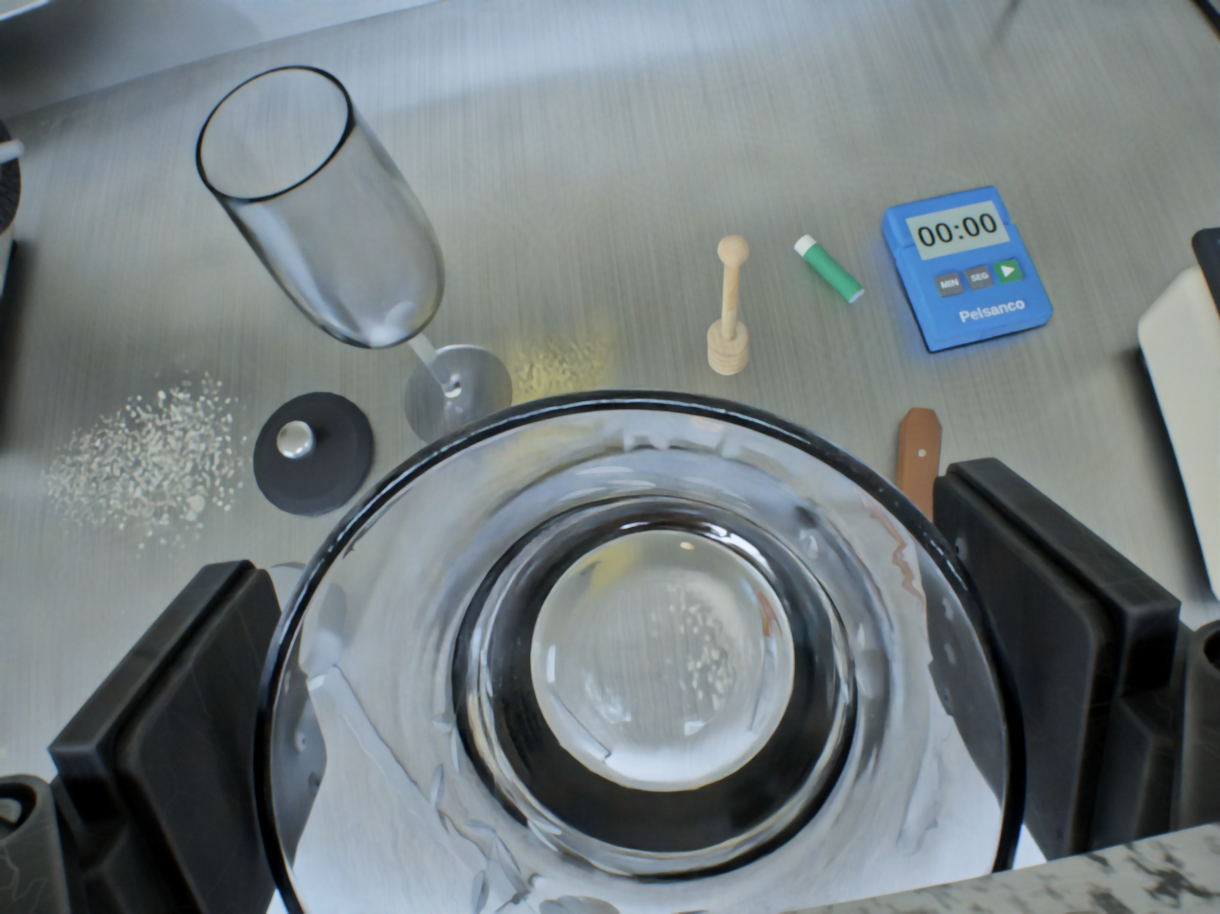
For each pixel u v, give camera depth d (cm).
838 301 44.5
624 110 50.0
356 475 43.7
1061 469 40.3
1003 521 8.5
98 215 52.6
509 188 49.1
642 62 51.1
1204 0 48.0
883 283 44.5
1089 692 6.7
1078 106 46.9
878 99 48.4
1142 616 6.3
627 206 47.8
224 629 8.8
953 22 49.7
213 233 50.8
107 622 43.4
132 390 47.9
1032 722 7.9
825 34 50.4
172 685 7.6
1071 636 7.0
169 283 50.0
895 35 49.8
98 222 52.4
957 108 47.6
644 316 45.5
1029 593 7.7
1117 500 39.5
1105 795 6.9
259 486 44.3
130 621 43.3
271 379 46.9
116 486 46.0
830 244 45.6
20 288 51.6
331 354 46.9
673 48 51.2
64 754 6.5
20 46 51.3
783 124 48.5
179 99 55.1
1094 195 44.9
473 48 53.0
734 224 46.7
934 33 49.6
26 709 42.3
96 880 6.2
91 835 6.6
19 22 49.4
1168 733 6.0
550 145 49.8
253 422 46.2
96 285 50.7
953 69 48.6
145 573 44.1
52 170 54.7
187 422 46.7
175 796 7.2
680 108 49.6
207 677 8.3
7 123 57.2
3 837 6.0
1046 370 42.0
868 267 44.9
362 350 46.8
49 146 55.6
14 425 48.2
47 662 43.1
